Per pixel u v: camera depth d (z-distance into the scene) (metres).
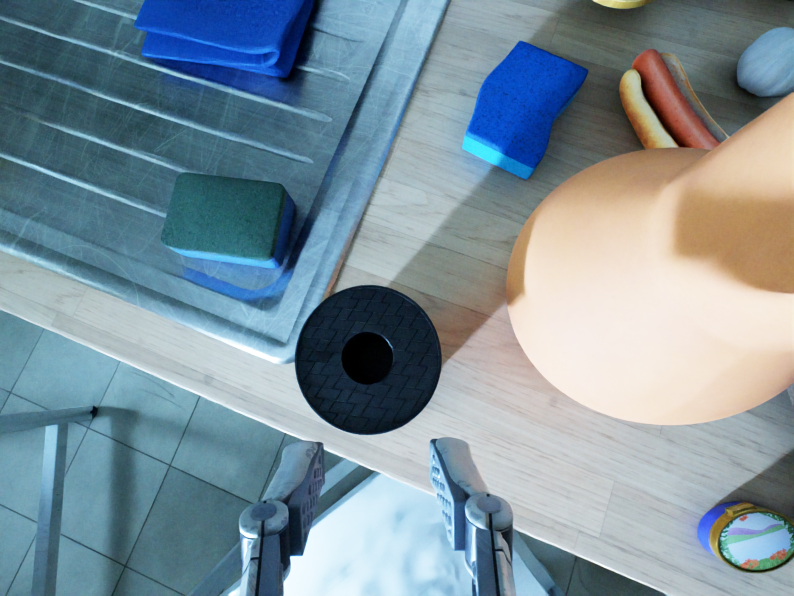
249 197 0.313
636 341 0.173
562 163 0.334
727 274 0.119
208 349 0.323
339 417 0.209
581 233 0.190
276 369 0.316
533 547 1.082
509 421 0.298
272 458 1.169
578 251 0.189
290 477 0.112
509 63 0.324
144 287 0.333
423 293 0.320
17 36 0.399
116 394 1.233
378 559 0.464
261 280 0.335
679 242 0.143
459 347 0.311
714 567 0.272
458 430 0.299
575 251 0.190
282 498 0.103
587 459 0.290
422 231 0.330
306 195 0.347
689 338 0.159
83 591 1.132
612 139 0.335
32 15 0.403
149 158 0.361
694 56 0.345
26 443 1.222
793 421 0.286
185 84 0.376
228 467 1.171
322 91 0.365
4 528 1.178
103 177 0.363
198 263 0.341
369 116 0.350
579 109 0.342
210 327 0.322
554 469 0.290
